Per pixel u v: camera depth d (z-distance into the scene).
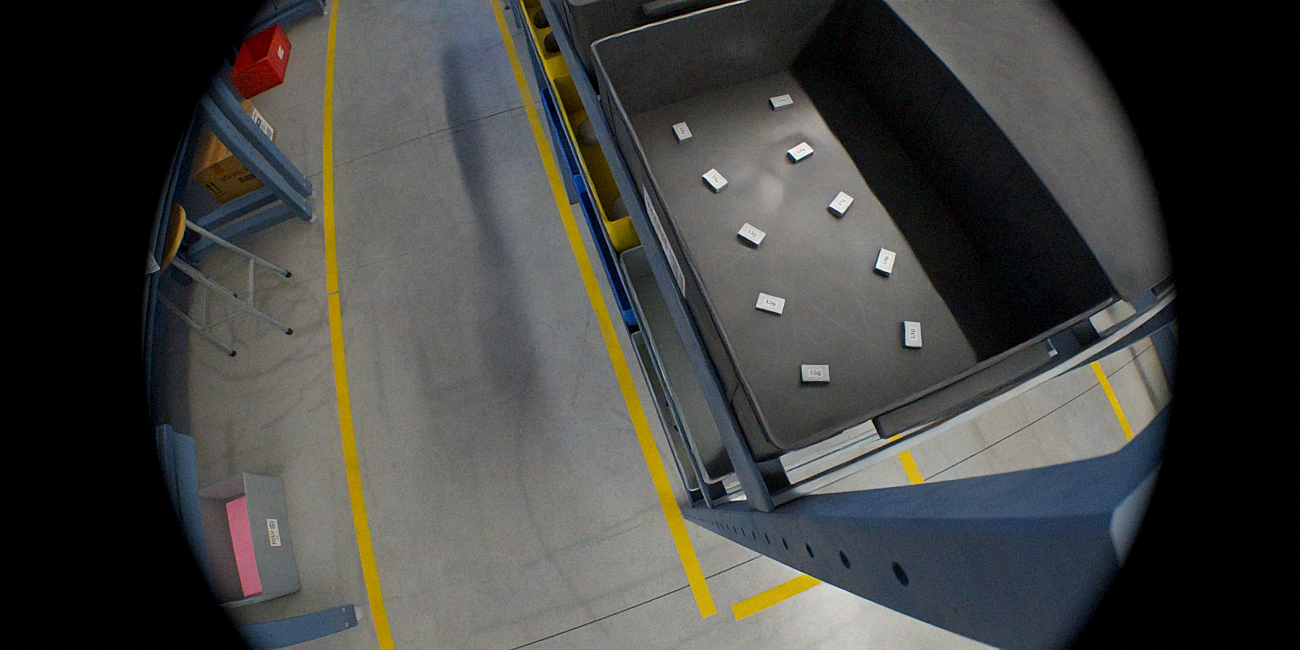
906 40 0.375
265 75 2.192
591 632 1.357
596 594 1.400
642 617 1.376
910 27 0.363
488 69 2.272
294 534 1.437
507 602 1.385
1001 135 0.321
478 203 1.947
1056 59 0.349
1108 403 1.628
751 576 1.422
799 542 0.255
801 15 0.422
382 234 1.890
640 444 1.574
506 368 1.673
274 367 1.664
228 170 1.830
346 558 1.417
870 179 0.429
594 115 0.491
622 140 0.395
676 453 0.953
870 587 0.174
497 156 2.045
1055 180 0.301
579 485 1.524
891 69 0.410
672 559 1.441
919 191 0.422
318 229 1.903
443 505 1.492
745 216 0.422
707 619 1.374
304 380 1.646
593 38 0.437
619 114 0.351
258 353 1.684
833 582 0.218
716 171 0.436
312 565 1.402
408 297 1.779
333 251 1.859
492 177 2.000
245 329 1.723
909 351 0.369
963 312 0.377
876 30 0.406
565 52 0.555
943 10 0.372
